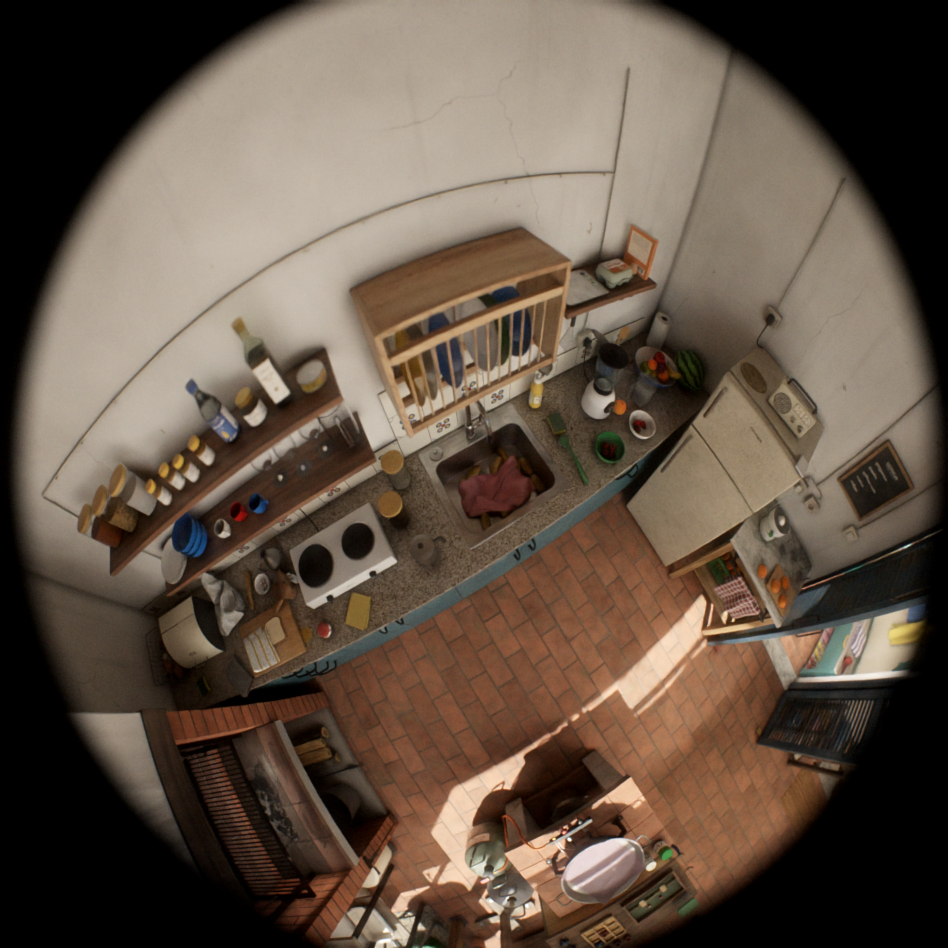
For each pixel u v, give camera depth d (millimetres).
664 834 872
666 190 996
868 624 1202
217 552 966
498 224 881
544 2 280
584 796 1426
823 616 877
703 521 1580
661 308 1754
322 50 262
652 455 1997
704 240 1193
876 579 656
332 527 1377
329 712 1781
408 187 653
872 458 714
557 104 571
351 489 1535
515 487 1650
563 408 1678
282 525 1415
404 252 813
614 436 1550
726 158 777
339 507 1498
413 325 973
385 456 1394
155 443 690
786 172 568
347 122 434
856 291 555
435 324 1048
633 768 1537
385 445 1452
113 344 414
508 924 880
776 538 1337
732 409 1128
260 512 1005
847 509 920
